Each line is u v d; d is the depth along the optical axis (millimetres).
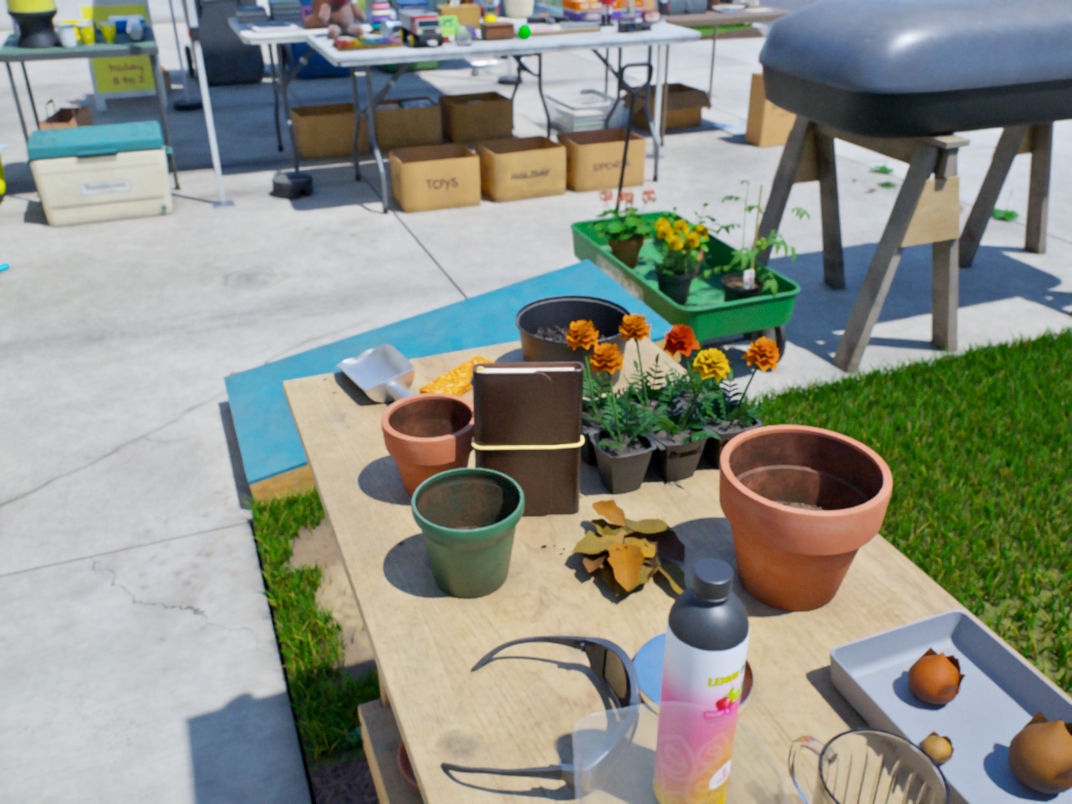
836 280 3699
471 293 3704
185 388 3024
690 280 3042
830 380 2919
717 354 1018
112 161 4376
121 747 1779
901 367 2997
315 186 4989
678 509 1018
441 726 760
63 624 2072
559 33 4660
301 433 1160
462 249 4141
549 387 932
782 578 850
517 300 2989
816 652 831
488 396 937
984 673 803
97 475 2586
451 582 884
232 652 1994
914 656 820
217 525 2385
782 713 770
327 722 1757
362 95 7053
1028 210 4012
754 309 2864
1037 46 2778
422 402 1056
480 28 4531
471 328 2879
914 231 2915
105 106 6546
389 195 4845
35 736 1803
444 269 3931
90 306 3603
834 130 3257
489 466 976
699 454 1056
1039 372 2932
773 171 5211
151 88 6627
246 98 6967
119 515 2424
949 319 3162
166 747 1778
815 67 2835
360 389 1259
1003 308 3557
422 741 747
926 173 2846
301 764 1743
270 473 2392
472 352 1356
